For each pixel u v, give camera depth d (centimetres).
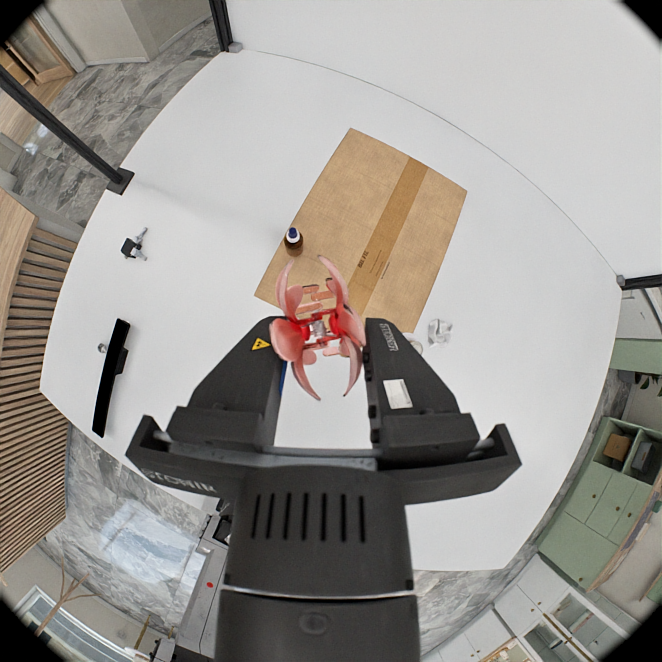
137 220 46.9
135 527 119.8
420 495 8.6
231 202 49.1
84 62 105.0
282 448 9.4
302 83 50.8
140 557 118.5
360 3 28.9
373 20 32.8
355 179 51.2
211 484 8.3
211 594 21.4
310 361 18.7
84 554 110.1
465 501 53.6
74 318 44.9
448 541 53.3
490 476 8.2
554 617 75.1
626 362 116.4
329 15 34.0
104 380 42.8
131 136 122.9
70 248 80.0
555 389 56.6
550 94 29.9
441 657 120.8
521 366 55.2
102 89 117.3
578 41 14.1
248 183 49.5
